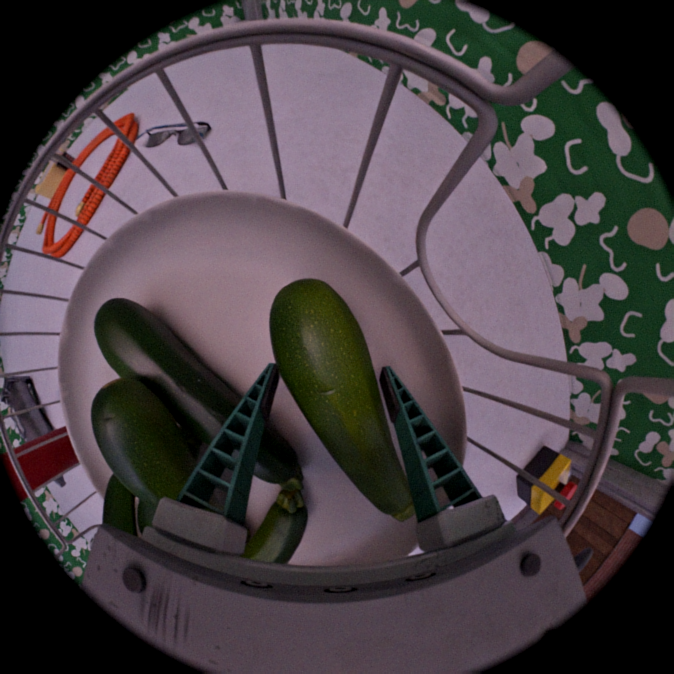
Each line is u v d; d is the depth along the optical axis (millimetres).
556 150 65
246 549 104
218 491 136
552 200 105
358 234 139
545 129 58
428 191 142
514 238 154
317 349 85
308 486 143
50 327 99
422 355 122
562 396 178
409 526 129
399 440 83
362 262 107
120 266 99
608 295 89
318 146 131
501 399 75
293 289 91
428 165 141
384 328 131
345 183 136
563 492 108
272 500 141
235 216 104
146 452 55
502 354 63
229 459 56
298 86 120
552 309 165
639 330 58
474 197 147
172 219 95
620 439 83
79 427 87
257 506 140
